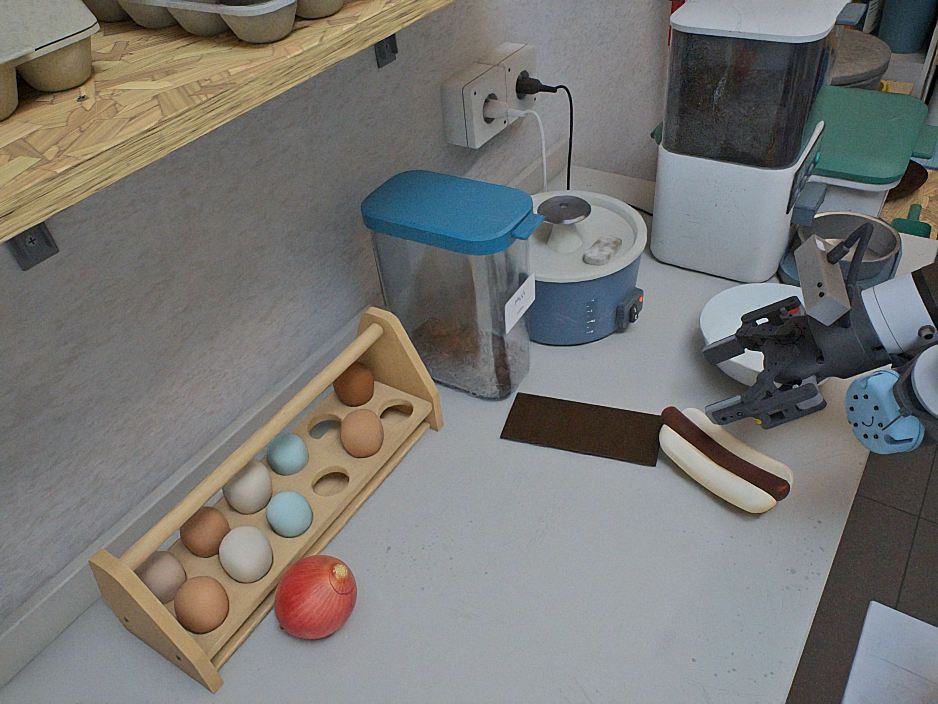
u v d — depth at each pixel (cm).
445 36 94.0
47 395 63.4
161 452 75.9
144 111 38.7
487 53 102.9
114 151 36.1
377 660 65.2
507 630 66.2
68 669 67.2
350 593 64.7
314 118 79.5
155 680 65.7
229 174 72.3
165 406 74.5
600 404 86.3
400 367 81.6
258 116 73.1
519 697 61.6
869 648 61.3
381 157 90.7
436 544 73.8
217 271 74.8
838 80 139.0
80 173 35.0
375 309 79.1
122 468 72.4
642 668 62.5
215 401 80.0
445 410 87.9
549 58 117.9
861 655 60.9
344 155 85.1
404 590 70.2
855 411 58.0
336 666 65.1
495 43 103.9
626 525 73.4
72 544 70.2
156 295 69.6
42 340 61.5
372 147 88.8
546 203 91.9
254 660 66.3
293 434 77.1
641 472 78.2
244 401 83.8
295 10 45.1
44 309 60.9
